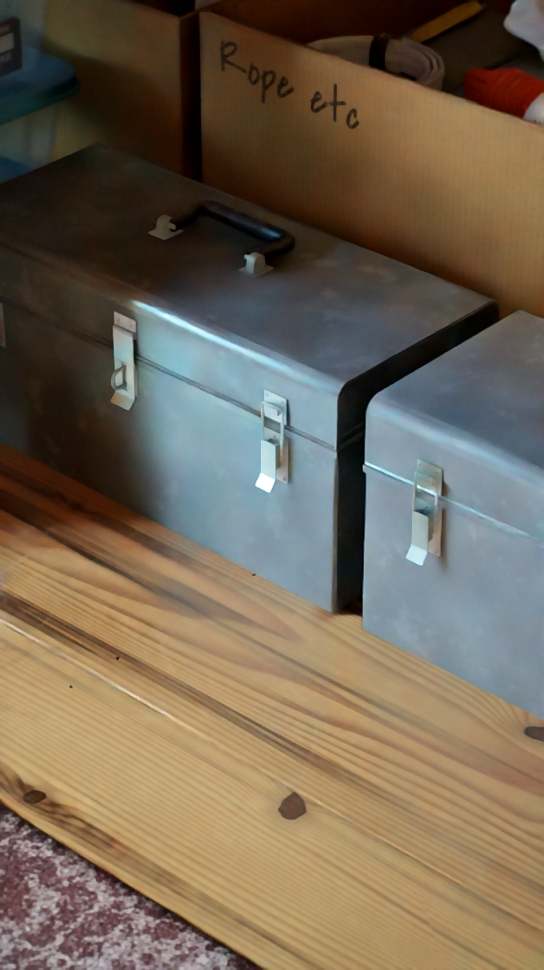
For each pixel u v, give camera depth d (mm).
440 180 2262
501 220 2230
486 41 2572
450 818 1897
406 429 1971
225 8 2415
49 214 2288
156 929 1781
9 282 2266
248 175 2443
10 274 2259
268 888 1828
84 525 2257
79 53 2544
